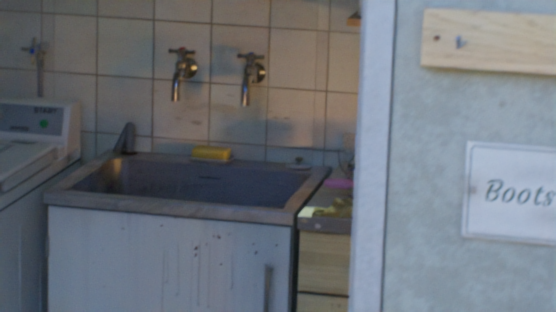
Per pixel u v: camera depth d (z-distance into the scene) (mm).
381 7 1982
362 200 2037
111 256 3858
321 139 4210
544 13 1942
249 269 3795
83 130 4339
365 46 1996
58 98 4334
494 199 2003
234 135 4256
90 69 4299
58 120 4151
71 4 4273
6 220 3765
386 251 2048
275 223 3746
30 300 3967
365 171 2028
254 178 4164
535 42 1938
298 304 3705
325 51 4161
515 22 1938
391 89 2013
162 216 3812
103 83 4300
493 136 1991
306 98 4196
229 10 4190
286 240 3762
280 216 3740
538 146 1978
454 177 2011
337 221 3621
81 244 3868
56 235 3876
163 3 4222
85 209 3848
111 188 4217
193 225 3801
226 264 3804
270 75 4203
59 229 3871
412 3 1977
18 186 3825
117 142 4272
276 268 3781
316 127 4206
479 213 2010
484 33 1948
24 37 4319
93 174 4083
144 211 3805
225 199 4189
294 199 3859
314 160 4225
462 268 2032
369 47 1995
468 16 1948
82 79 4309
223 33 4206
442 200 2020
